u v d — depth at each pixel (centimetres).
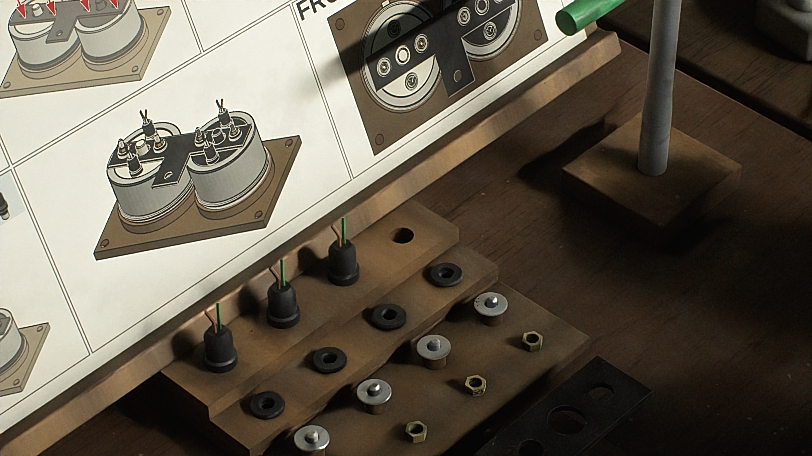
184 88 86.4
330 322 88.2
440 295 90.3
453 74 96.2
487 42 97.4
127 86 84.5
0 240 81.5
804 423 86.5
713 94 102.9
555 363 88.2
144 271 86.1
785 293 92.3
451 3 95.6
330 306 88.7
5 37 80.5
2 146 81.0
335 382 86.4
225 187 88.4
